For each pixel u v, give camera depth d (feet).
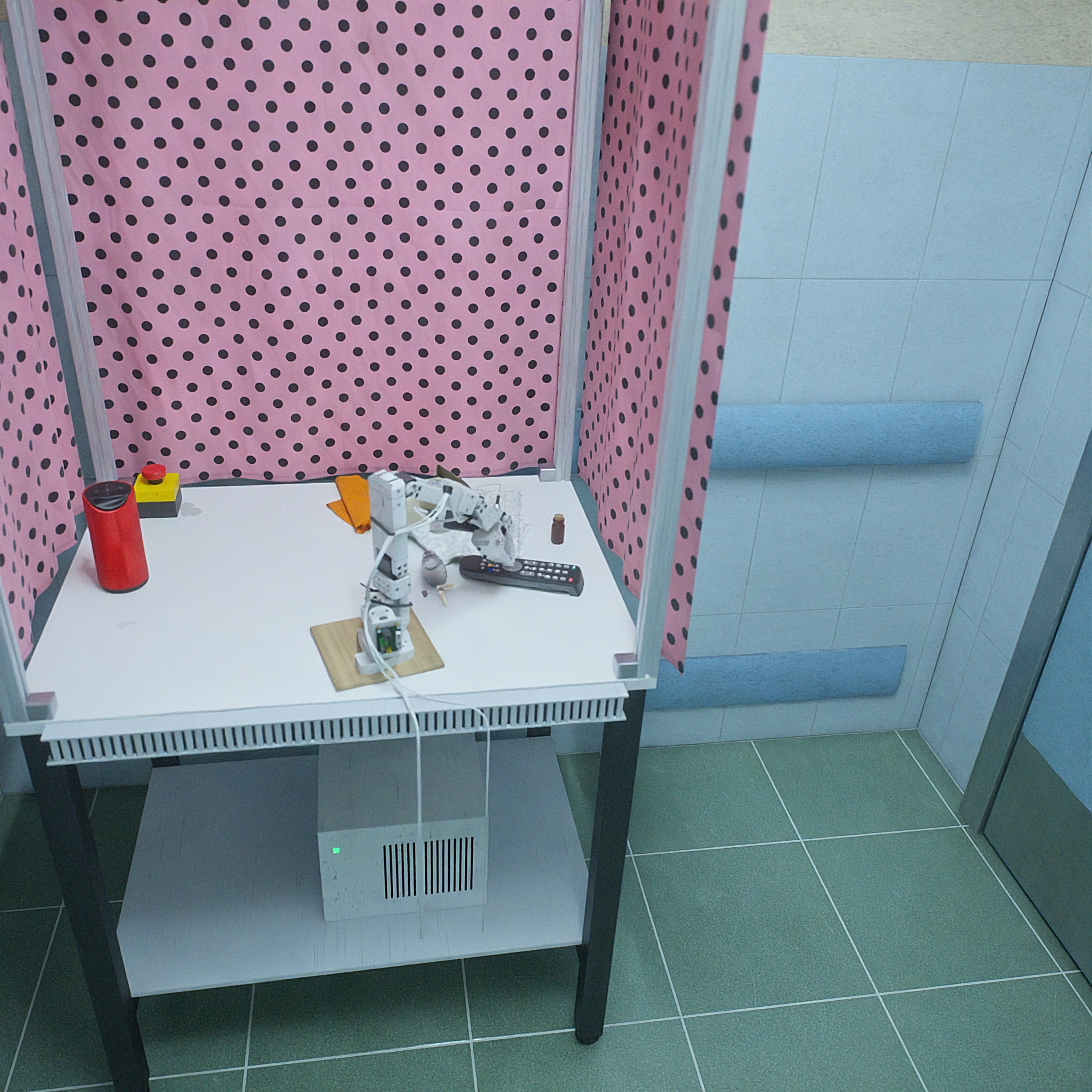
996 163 6.377
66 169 5.187
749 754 8.408
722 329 3.902
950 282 6.737
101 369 5.732
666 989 6.439
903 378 7.046
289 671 4.594
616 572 7.486
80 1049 5.905
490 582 5.329
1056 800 6.847
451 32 5.149
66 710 4.290
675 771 8.187
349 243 5.642
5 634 3.991
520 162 5.536
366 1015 6.182
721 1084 5.908
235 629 4.855
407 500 5.599
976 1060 6.117
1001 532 7.512
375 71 5.228
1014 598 7.387
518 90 5.344
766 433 6.920
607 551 7.381
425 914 5.919
